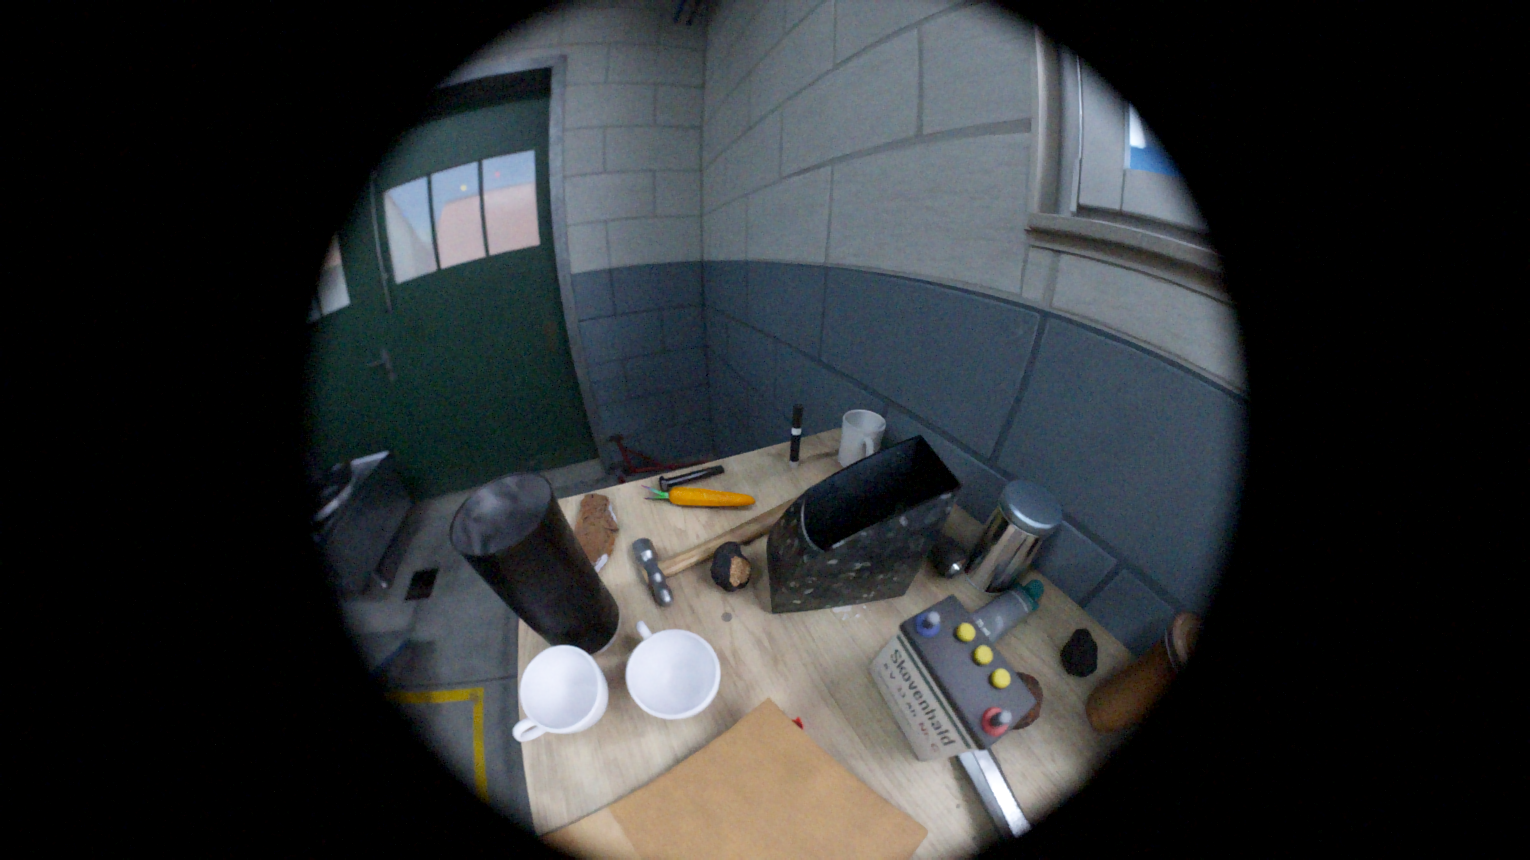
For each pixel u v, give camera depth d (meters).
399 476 1.246
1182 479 0.167
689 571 0.380
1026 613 0.279
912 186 0.414
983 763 0.147
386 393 1.047
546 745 0.163
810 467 0.585
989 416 0.412
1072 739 0.143
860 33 0.330
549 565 0.200
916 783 0.157
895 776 0.167
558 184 1.020
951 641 0.188
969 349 0.420
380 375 0.990
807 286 0.770
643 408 1.796
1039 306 0.305
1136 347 0.205
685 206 1.364
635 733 0.198
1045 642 0.255
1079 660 0.197
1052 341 0.301
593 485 1.778
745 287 1.122
